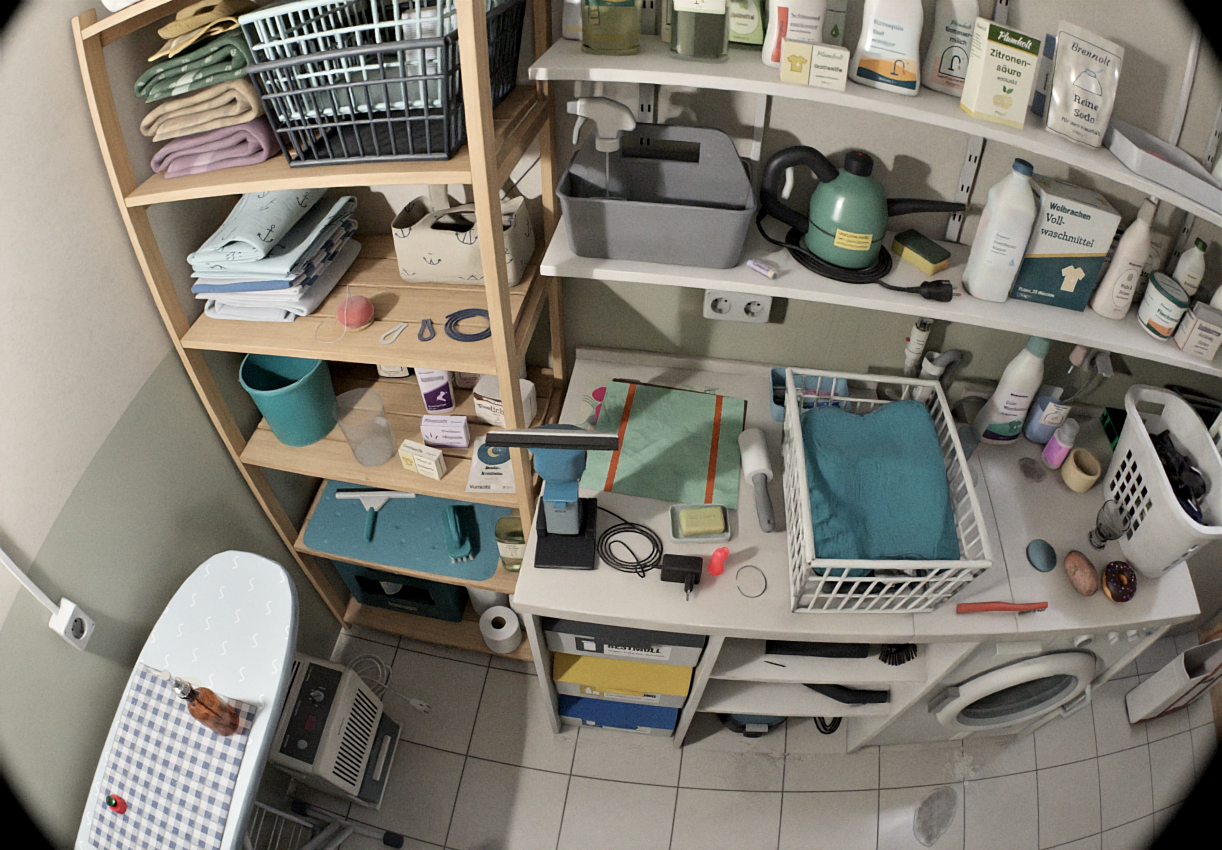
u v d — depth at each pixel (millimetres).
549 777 1570
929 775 1487
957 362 1249
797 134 1017
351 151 817
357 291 1126
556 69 760
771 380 1317
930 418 1032
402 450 1226
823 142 1018
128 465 949
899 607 980
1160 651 1607
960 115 716
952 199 1034
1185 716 1371
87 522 832
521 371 1401
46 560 719
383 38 978
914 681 1191
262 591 1024
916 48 703
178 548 1103
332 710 1244
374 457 1287
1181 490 942
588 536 1084
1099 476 1161
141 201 818
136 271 921
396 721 1637
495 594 1767
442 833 1427
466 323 1048
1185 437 995
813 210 968
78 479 811
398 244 1075
